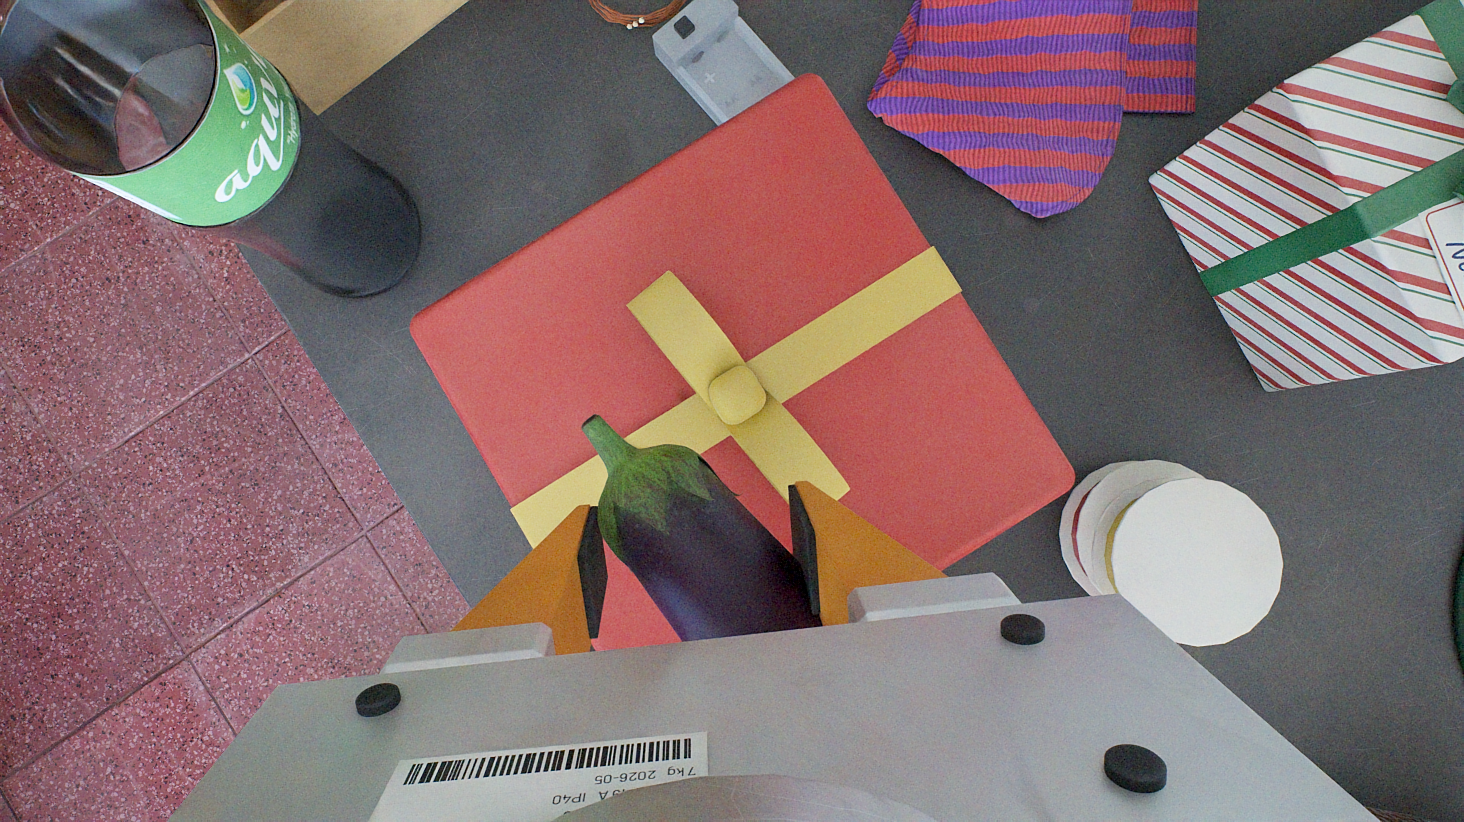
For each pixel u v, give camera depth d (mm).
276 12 360
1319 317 348
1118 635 115
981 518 275
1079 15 402
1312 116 310
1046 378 407
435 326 286
